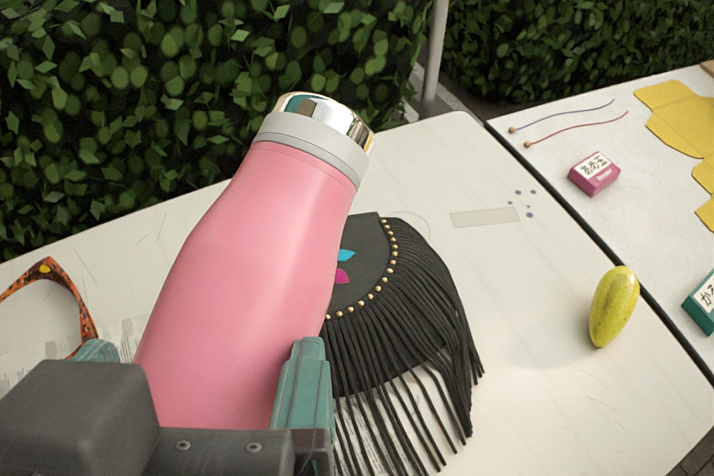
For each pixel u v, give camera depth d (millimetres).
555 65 1239
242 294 194
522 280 595
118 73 722
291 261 204
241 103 856
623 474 435
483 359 526
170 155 883
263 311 196
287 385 163
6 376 470
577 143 836
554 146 825
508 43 1121
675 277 653
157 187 922
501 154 741
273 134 222
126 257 592
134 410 101
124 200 867
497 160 731
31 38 619
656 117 911
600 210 733
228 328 191
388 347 494
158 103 799
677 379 504
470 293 581
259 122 924
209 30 751
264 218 206
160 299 206
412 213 657
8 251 819
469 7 1154
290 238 206
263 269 198
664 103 952
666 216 733
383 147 737
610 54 1293
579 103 919
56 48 641
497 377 512
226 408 187
